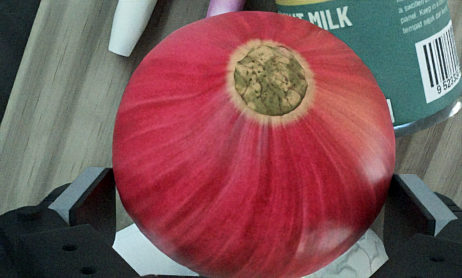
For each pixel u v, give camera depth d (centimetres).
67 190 13.7
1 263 11.2
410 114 23.5
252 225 12.8
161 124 13.5
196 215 13.0
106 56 27.2
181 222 13.3
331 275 28.3
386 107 14.8
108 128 28.0
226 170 12.7
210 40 14.3
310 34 14.6
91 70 27.2
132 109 14.4
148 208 13.8
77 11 26.5
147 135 13.7
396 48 22.7
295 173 12.7
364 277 28.6
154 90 14.1
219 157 12.7
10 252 10.5
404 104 23.3
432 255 8.8
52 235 9.5
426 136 32.7
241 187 12.6
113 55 27.3
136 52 27.6
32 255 8.8
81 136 27.7
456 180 33.9
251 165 12.6
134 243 26.6
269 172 12.6
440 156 33.2
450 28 24.2
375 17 22.4
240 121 12.7
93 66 27.2
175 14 27.6
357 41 22.8
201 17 28.0
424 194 13.5
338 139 13.0
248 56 13.1
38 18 26.2
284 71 13.0
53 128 27.3
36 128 27.1
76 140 27.7
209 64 13.6
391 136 14.4
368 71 15.0
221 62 13.4
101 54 27.2
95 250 9.0
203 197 12.9
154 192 13.5
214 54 13.8
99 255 8.8
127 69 27.6
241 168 12.6
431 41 23.1
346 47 15.1
